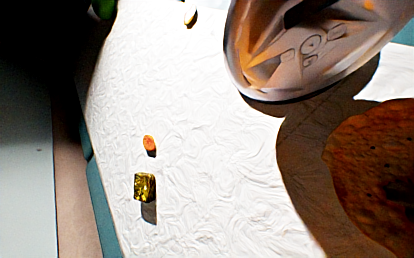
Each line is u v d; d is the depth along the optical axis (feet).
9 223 0.826
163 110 0.835
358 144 0.359
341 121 0.395
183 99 0.759
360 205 0.335
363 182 0.343
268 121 0.501
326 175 0.392
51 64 2.757
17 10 3.800
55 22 3.530
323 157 0.381
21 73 1.965
